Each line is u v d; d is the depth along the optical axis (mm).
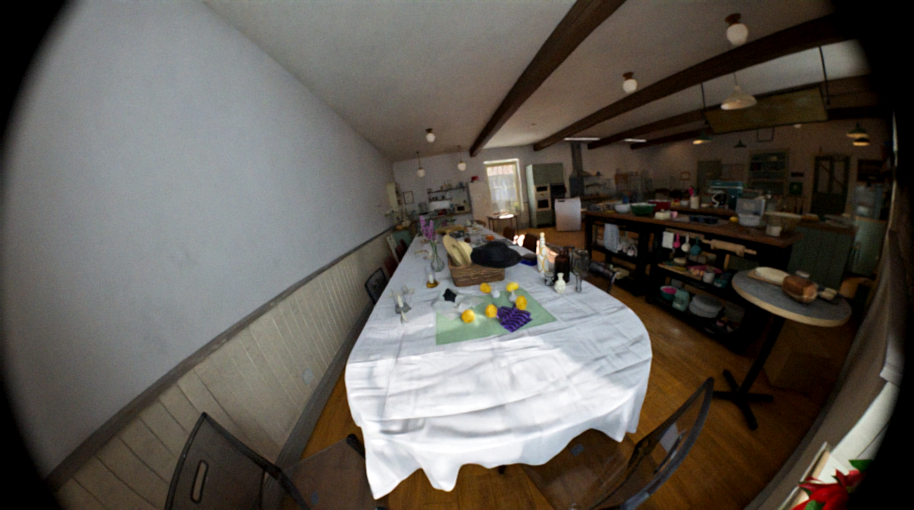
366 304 2773
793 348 521
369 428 530
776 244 656
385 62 1729
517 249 2112
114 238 350
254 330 968
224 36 702
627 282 2211
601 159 6937
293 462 896
